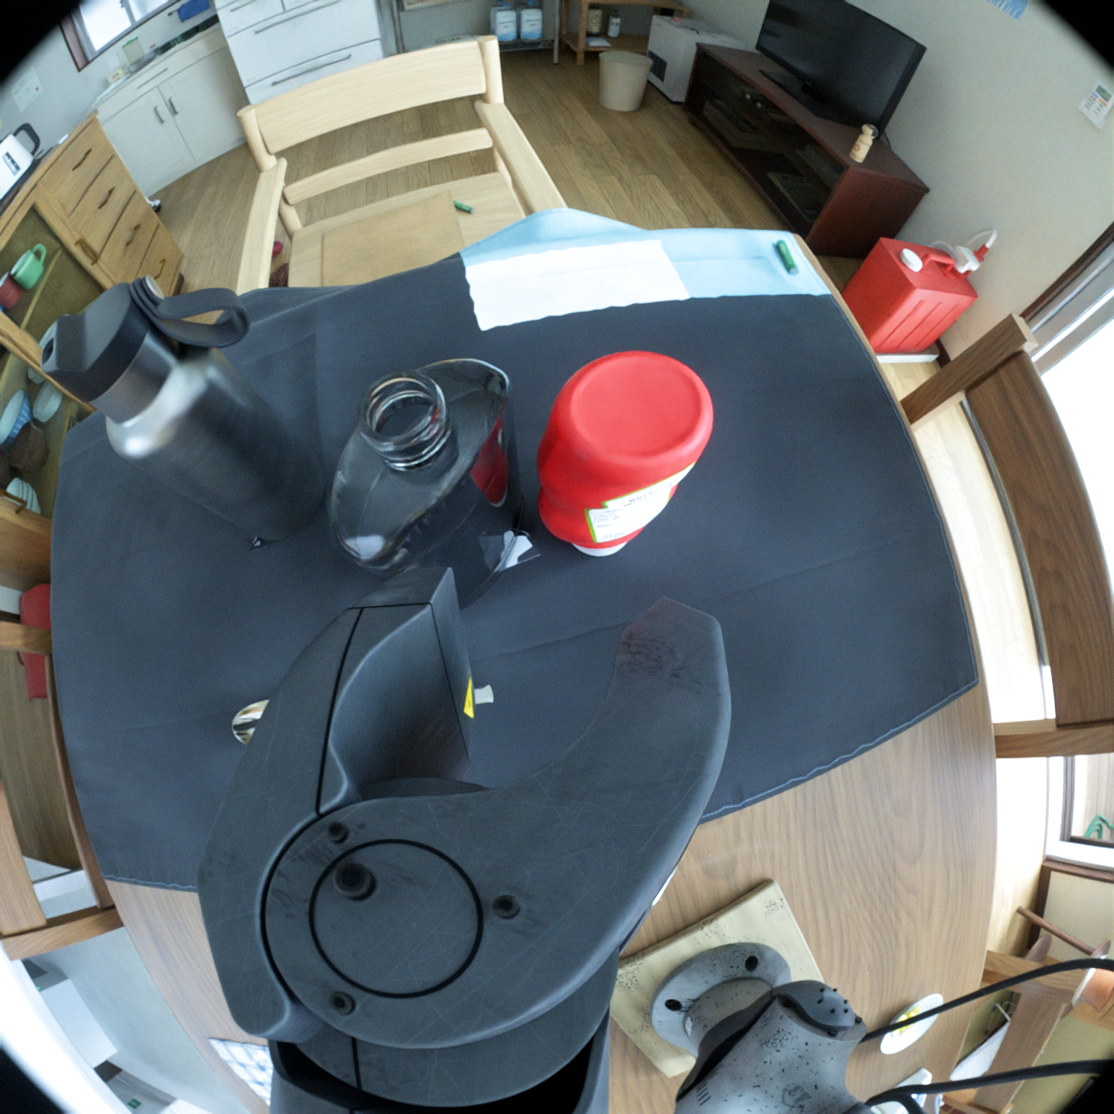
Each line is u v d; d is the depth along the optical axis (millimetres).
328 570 313
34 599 649
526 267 375
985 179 665
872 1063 225
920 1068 211
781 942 261
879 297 1005
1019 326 245
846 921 273
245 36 699
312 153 1372
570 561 324
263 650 303
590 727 85
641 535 329
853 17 505
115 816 261
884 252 910
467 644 310
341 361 351
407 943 52
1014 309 824
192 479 202
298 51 926
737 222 1301
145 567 310
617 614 317
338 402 342
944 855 283
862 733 305
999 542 1104
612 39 1539
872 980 256
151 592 306
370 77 372
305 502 301
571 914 57
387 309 363
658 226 1271
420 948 51
